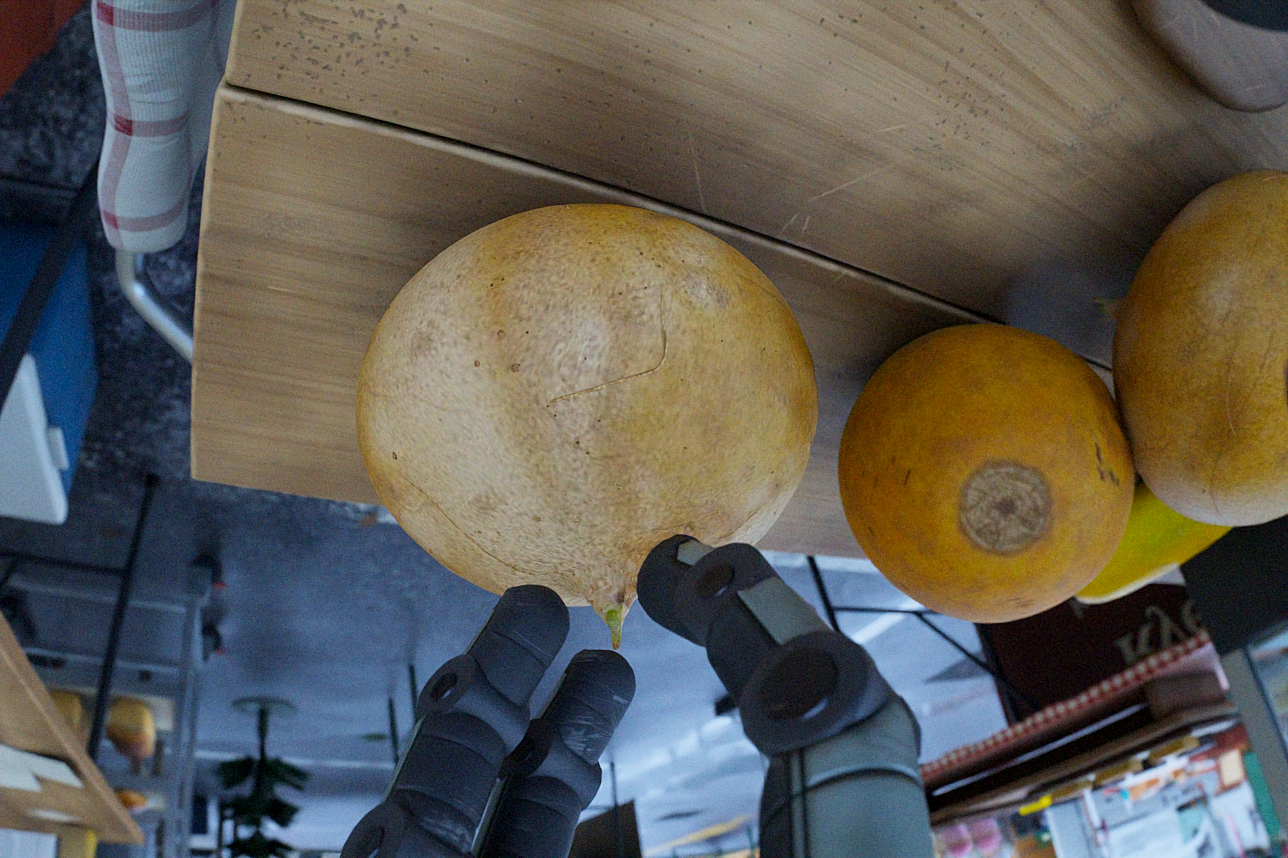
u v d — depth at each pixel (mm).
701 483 188
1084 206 262
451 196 226
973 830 1538
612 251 179
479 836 139
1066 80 216
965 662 3585
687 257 186
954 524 248
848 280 280
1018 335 272
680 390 178
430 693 144
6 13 435
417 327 181
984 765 1526
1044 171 247
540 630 150
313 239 229
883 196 249
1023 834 9582
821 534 447
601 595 196
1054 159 243
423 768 127
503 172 222
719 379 183
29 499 1020
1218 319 210
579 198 234
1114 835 8446
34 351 852
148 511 1431
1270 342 199
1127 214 268
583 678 161
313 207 219
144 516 1418
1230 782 5149
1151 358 233
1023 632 2138
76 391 1085
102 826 1009
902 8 193
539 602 153
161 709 1689
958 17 196
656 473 183
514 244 181
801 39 199
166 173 269
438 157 214
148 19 214
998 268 285
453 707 136
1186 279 221
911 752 95
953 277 286
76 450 1130
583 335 172
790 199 246
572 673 163
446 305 179
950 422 251
